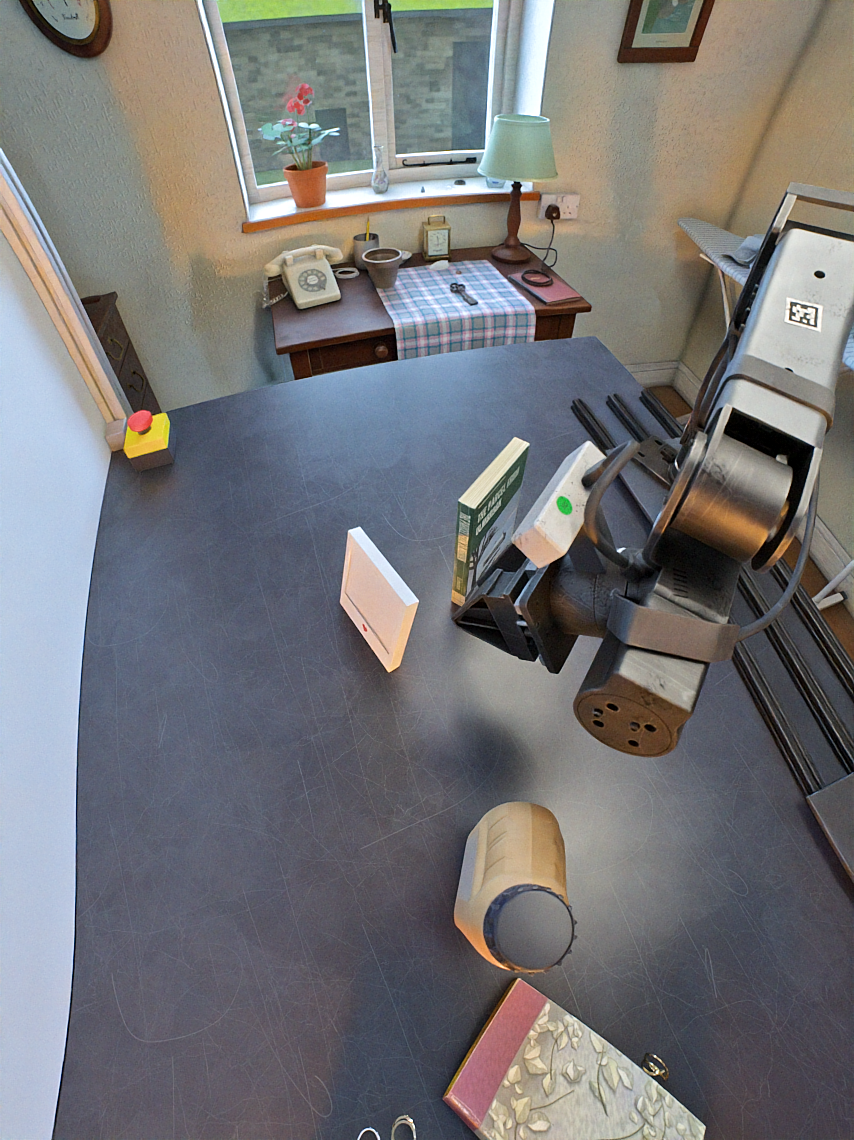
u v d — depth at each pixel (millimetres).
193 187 1228
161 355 1636
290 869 447
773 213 1476
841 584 1595
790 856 422
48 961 361
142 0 906
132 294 1427
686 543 278
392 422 808
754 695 520
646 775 486
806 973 366
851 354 1018
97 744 517
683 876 423
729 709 519
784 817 445
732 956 378
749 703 521
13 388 514
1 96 961
